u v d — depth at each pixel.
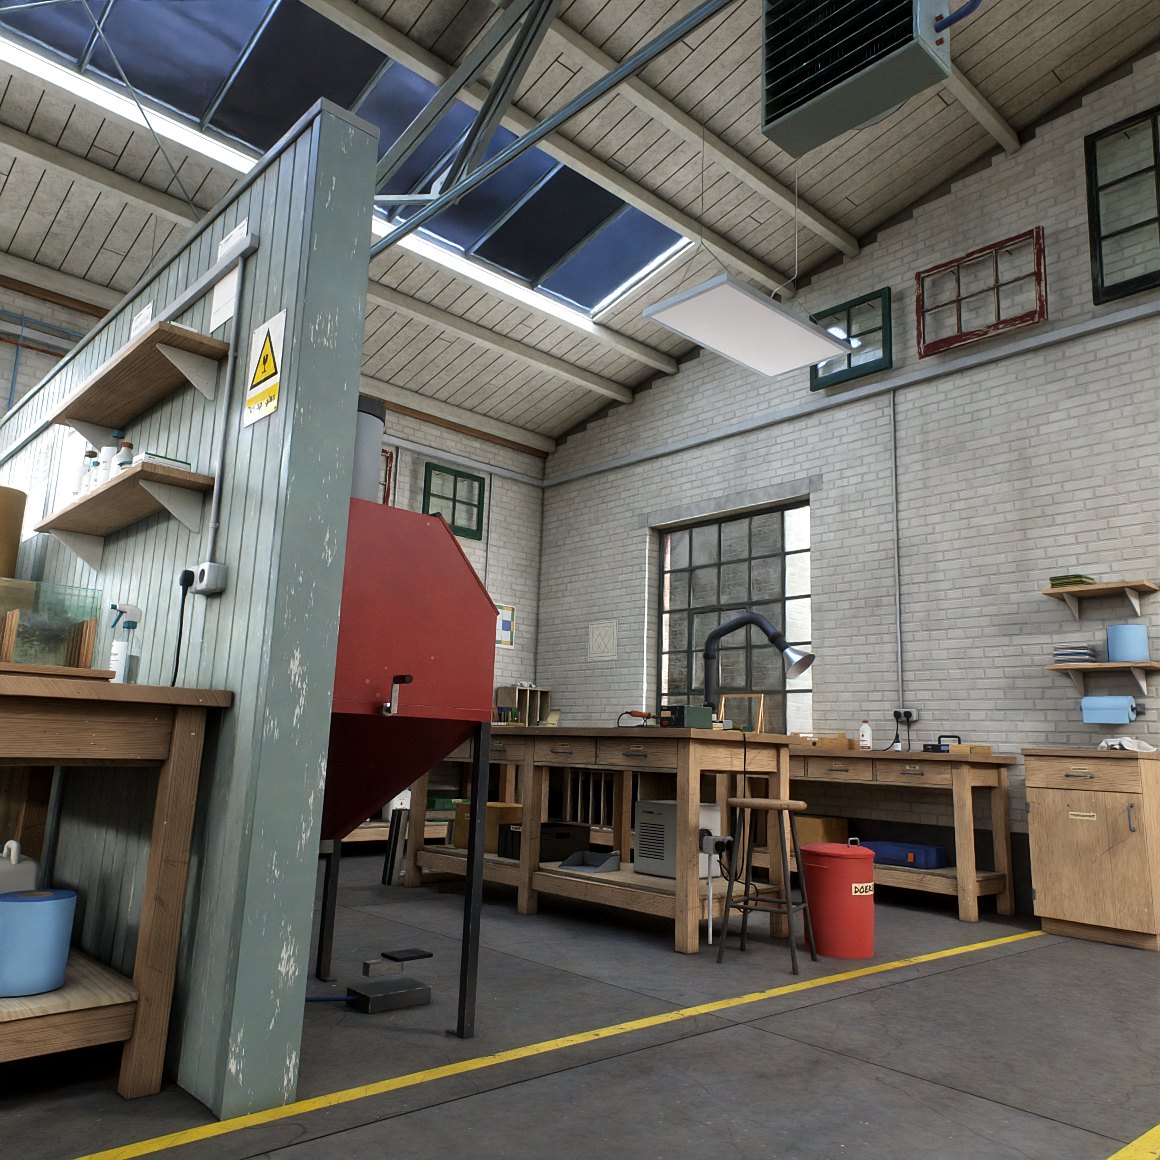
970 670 5.662
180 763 2.227
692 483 7.578
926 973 3.623
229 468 2.551
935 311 6.210
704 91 5.393
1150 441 5.138
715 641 4.791
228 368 2.622
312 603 2.241
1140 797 4.418
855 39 2.972
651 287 6.995
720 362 7.558
